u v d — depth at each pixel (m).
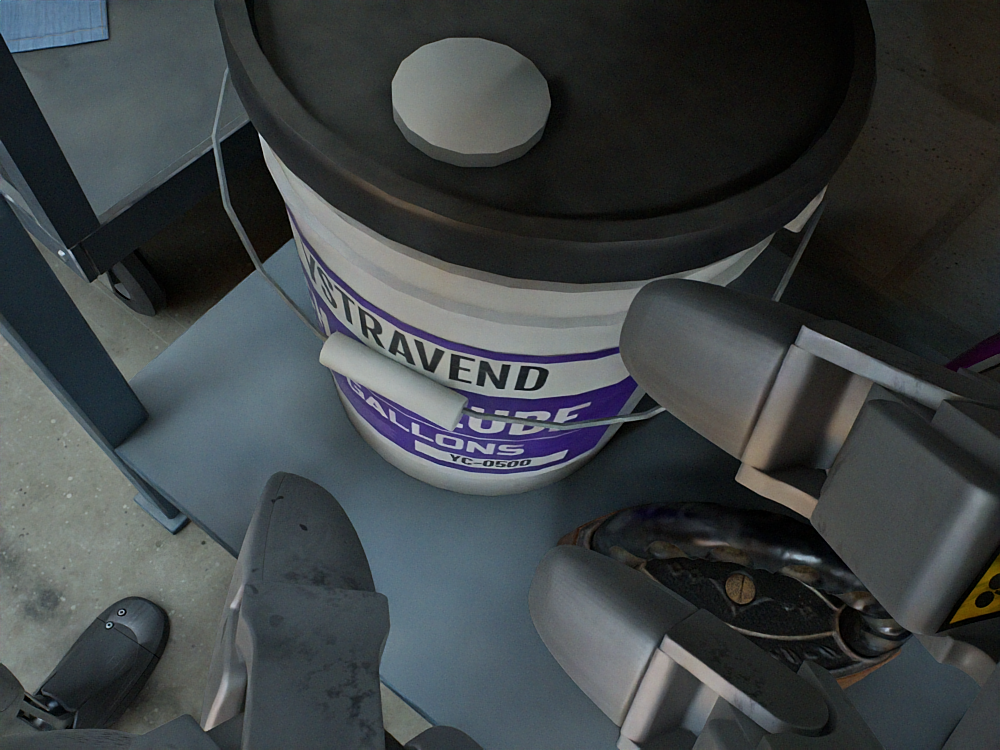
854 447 0.105
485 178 0.334
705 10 0.395
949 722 0.604
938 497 0.091
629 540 0.527
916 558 0.092
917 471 0.094
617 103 0.361
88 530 0.800
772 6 0.402
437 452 0.566
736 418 0.123
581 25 0.381
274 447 0.648
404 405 0.446
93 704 0.694
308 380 0.678
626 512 0.540
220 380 0.670
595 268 0.320
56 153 0.616
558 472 0.626
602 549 0.557
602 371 0.445
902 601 0.093
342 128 0.338
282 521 0.091
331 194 0.328
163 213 0.756
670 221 0.318
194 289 0.934
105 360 0.557
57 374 0.524
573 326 0.376
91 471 0.827
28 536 0.791
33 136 0.590
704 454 0.683
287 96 0.327
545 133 0.348
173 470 0.631
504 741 0.568
